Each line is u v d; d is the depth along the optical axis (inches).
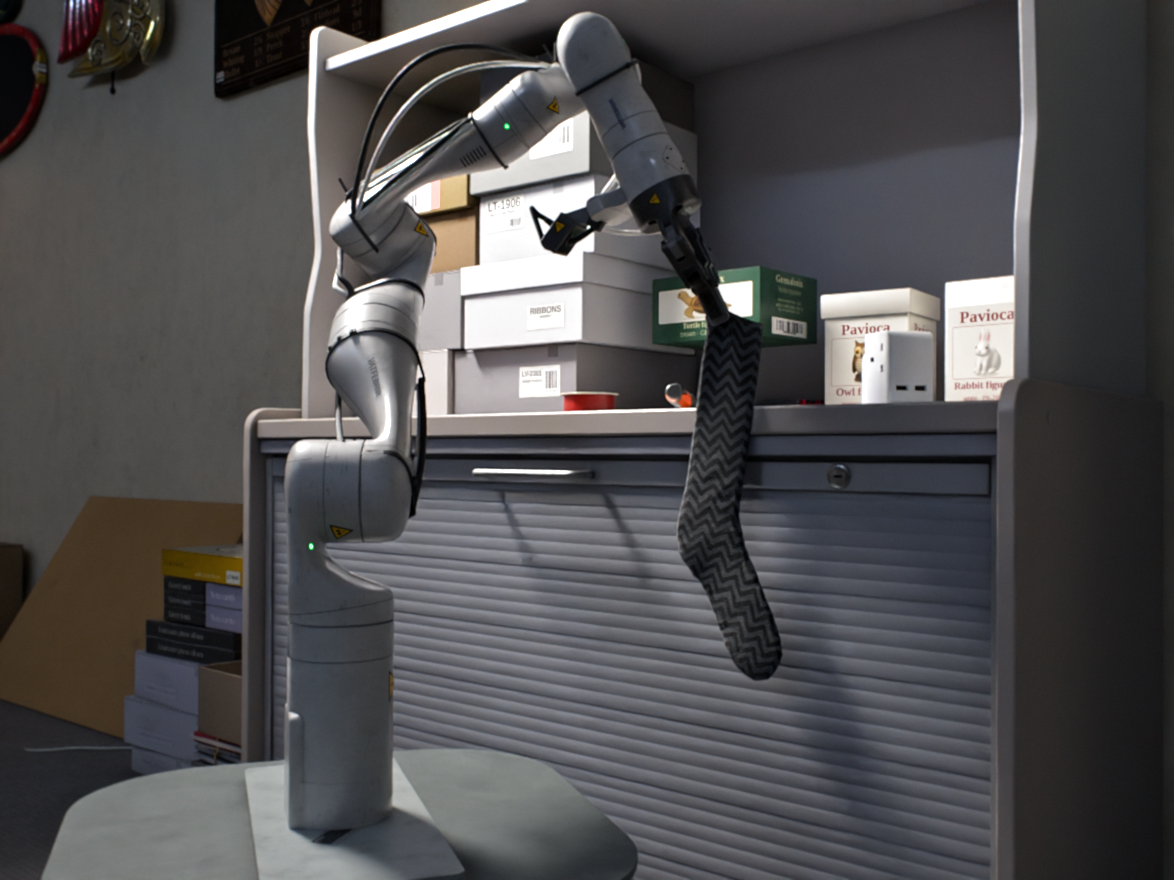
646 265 66.37
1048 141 44.66
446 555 60.12
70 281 130.59
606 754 53.08
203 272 112.67
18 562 134.55
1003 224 60.54
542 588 55.72
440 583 60.43
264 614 70.31
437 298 70.00
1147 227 57.07
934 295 62.96
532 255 65.05
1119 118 52.44
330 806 37.55
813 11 62.68
